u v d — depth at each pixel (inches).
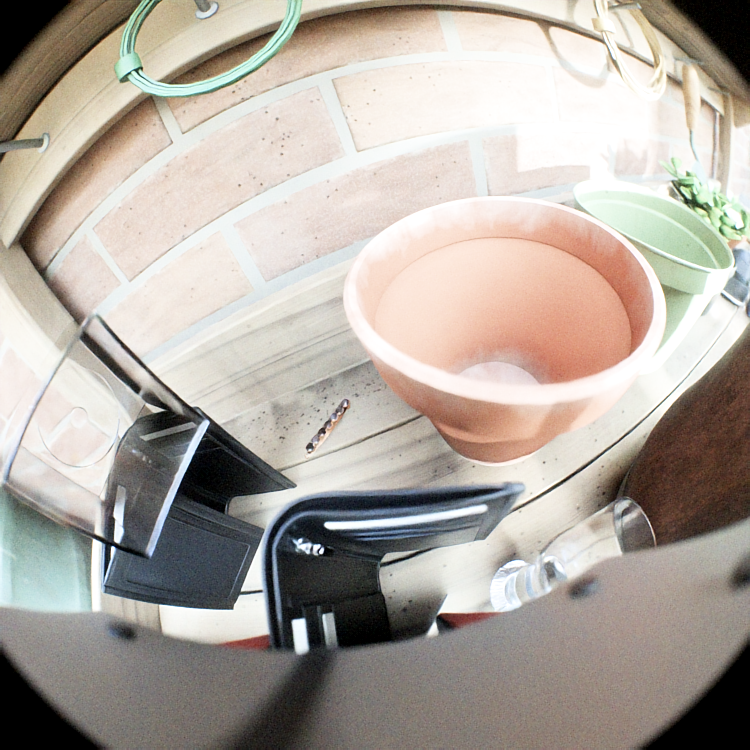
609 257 4.60
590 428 7.02
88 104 2.41
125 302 7.96
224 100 5.00
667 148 7.69
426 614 5.38
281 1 2.57
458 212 6.67
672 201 5.27
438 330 8.20
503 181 8.91
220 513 6.31
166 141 5.16
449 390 3.26
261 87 5.09
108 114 3.00
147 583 3.97
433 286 7.51
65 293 6.50
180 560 4.99
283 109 5.77
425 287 7.38
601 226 4.51
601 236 4.63
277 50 2.99
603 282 5.00
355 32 4.41
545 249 6.28
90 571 12.02
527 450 5.59
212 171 6.37
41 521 10.33
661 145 7.60
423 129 7.10
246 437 10.63
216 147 5.92
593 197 7.30
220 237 7.93
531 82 5.97
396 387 4.47
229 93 4.90
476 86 6.13
